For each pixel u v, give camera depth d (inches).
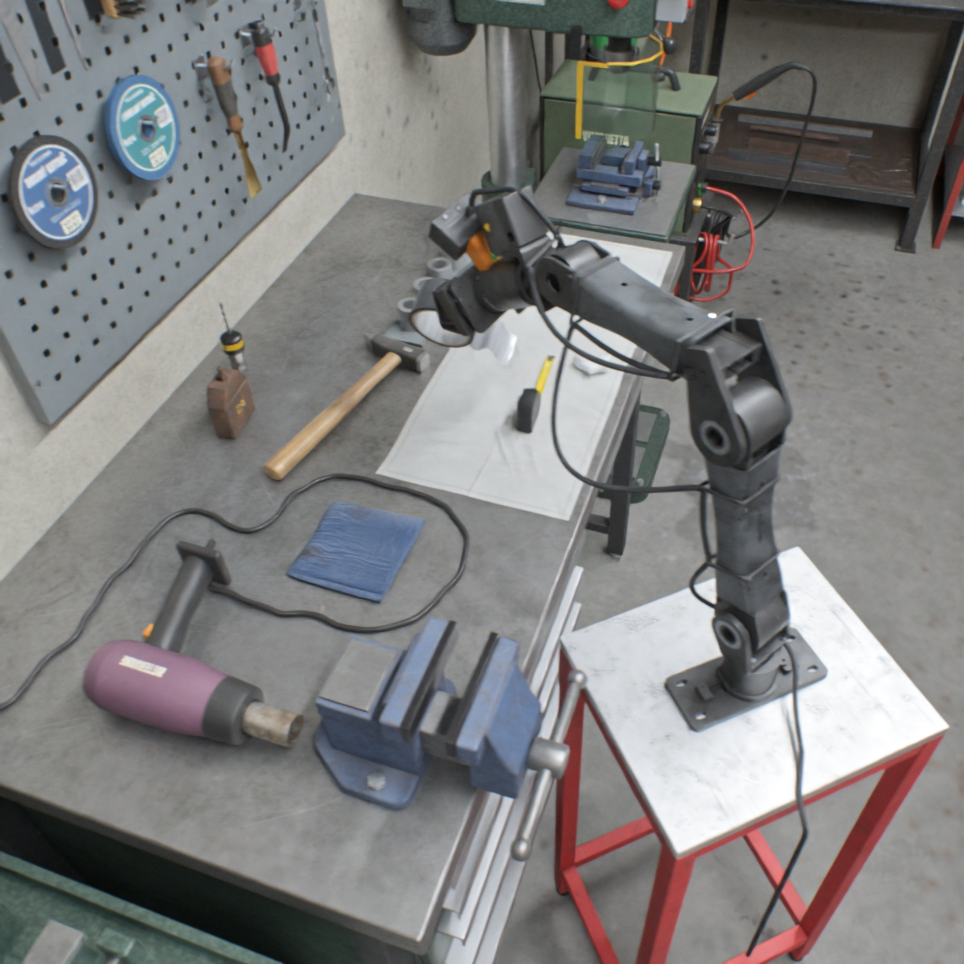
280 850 36.12
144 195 48.71
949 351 111.99
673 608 46.80
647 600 86.64
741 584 38.48
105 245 46.76
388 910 34.44
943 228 125.71
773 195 139.34
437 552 46.64
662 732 41.95
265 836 36.52
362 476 50.18
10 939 34.82
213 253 55.57
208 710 37.66
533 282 39.17
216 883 45.63
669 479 97.72
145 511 49.05
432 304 47.32
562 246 40.94
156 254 52.53
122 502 49.55
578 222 75.13
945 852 69.50
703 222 104.84
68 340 45.73
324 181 68.85
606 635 45.73
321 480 50.17
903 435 101.75
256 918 47.82
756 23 136.88
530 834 33.94
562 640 45.58
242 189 57.00
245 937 51.69
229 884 44.93
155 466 51.45
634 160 74.72
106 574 46.07
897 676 43.76
